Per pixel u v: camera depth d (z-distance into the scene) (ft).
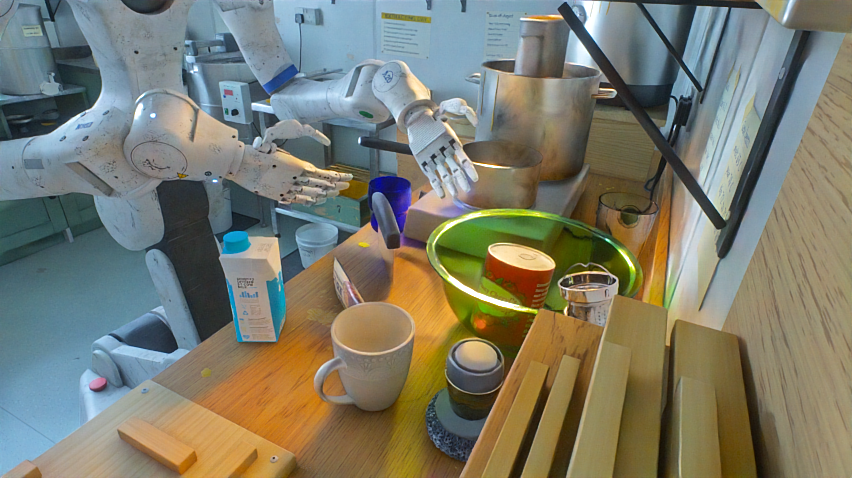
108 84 2.820
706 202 1.152
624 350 0.531
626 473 0.426
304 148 10.409
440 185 2.548
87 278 7.721
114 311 6.995
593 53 1.128
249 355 2.060
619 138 4.076
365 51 8.800
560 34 3.041
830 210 0.454
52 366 5.978
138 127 1.813
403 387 1.929
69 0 2.496
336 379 1.954
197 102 8.616
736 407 0.500
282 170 2.160
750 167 1.062
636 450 0.448
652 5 3.633
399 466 1.612
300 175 2.233
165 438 1.549
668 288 2.151
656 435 0.464
